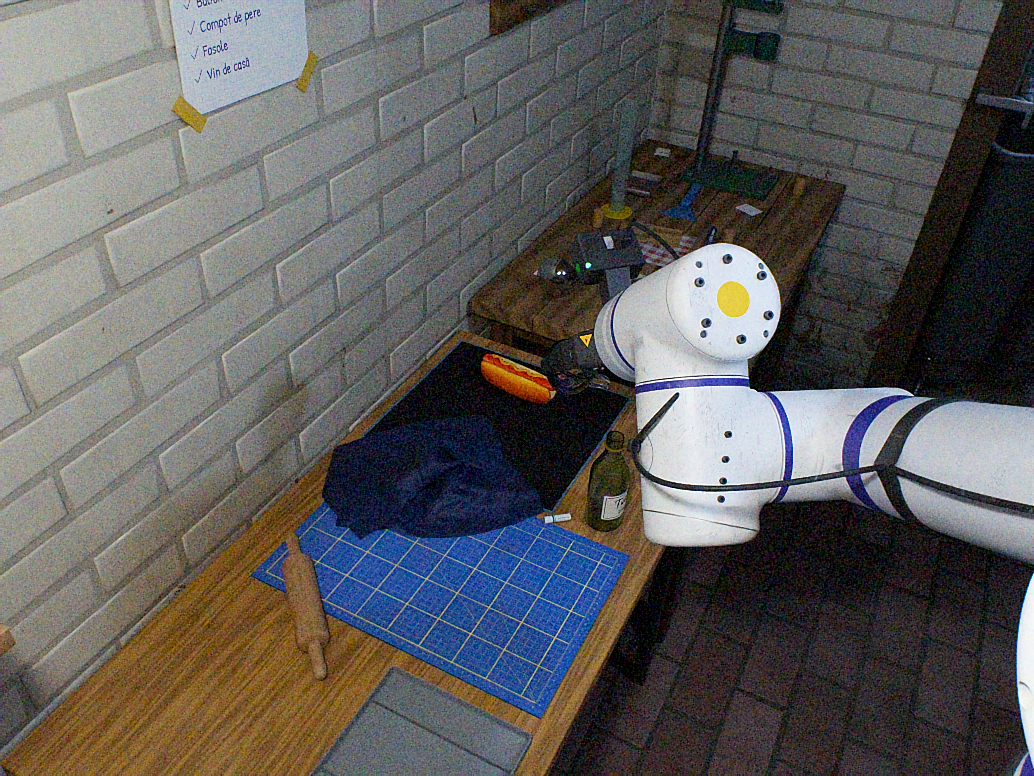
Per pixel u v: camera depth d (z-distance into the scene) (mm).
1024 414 549
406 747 1033
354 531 1294
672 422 741
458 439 1471
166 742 1026
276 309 1214
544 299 1753
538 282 1739
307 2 1074
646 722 1912
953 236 2243
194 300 1060
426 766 1016
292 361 1284
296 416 1340
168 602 1203
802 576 2263
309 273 1251
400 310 1528
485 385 1600
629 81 2210
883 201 2283
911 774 1846
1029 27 1937
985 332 2667
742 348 713
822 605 2194
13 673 991
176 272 1018
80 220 878
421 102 1374
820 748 1883
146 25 876
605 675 2002
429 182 1477
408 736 1044
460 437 1476
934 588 2257
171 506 1145
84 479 994
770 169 2328
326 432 1432
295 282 1228
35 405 903
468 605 1201
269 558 1249
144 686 1083
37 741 1020
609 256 914
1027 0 1914
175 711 1058
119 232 925
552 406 1560
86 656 1089
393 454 1435
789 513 2447
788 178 2287
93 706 1058
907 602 2213
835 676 2030
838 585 2248
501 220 1789
